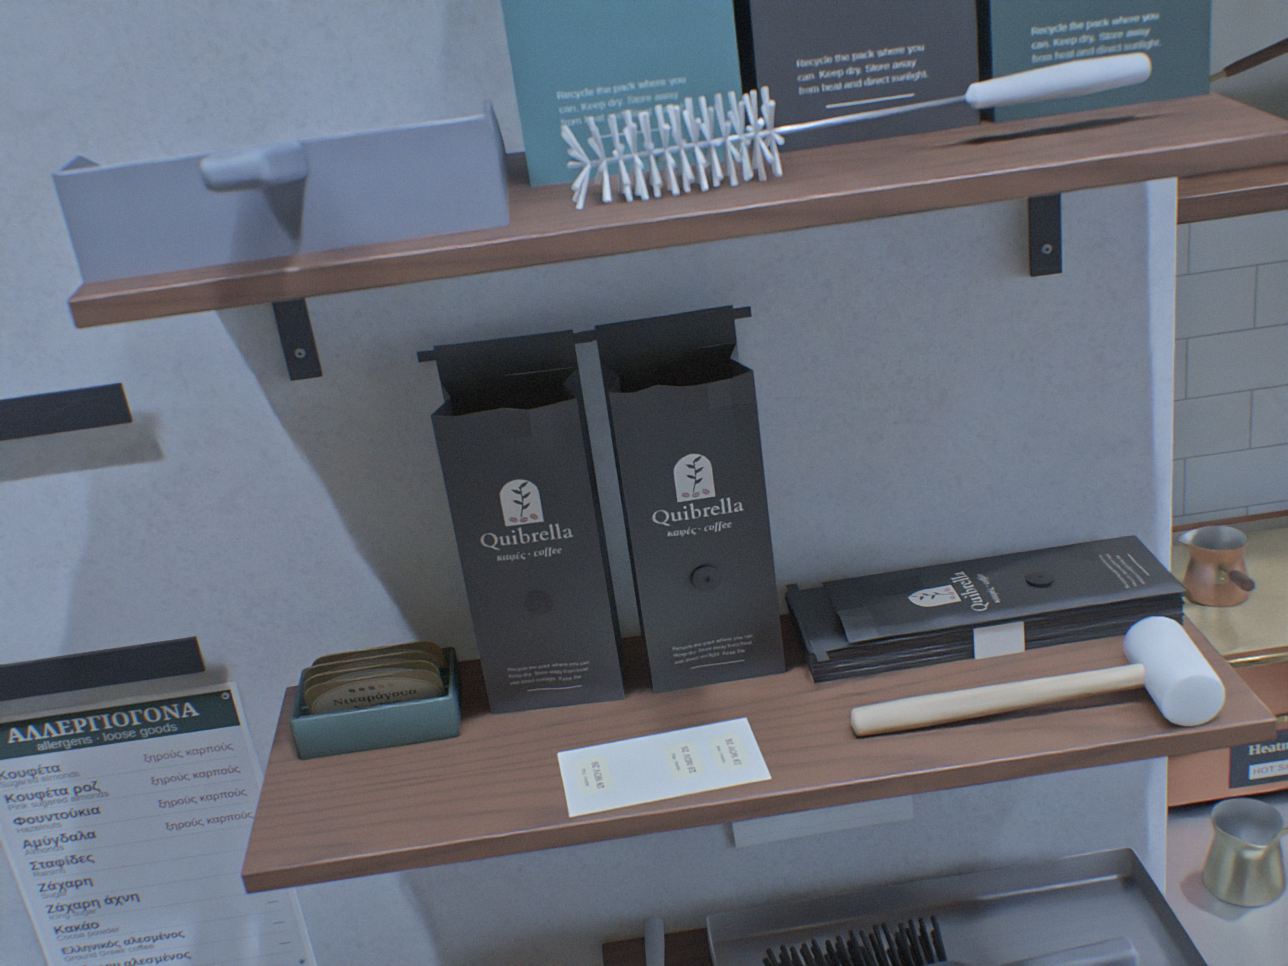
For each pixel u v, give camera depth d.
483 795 1.022
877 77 0.919
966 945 1.259
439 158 0.830
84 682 1.152
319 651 1.180
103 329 1.061
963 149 0.885
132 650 1.144
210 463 1.109
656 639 1.094
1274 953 1.347
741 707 1.083
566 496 1.044
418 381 1.097
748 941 1.295
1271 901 1.402
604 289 1.081
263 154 0.714
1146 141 0.850
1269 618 1.547
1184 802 1.524
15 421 1.063
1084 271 1.106
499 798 1.017
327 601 1.163
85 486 1.108
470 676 1.167
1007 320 1.117
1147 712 1.019
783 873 1.306
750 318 1.099
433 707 1.079
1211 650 1.078
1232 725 0.995
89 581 1.139
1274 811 1.412
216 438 1.101
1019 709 1.040
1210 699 0.988
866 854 1.305
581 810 0.992
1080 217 1.089
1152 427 1.162
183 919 1.268
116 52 0.988
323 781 1.060
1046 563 1.156
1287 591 1.597
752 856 1.296
